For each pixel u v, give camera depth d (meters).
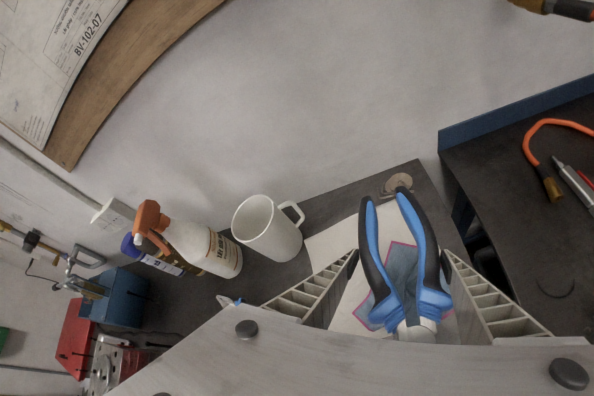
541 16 0.166
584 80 0.219
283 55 0.266
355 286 0.364
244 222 0.449
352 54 0.265
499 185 0.304
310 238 0.465
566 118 0.258
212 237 0.459
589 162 0.206
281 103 0.328
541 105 0.286
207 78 0.283
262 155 0.413
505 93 0.286
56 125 0.273
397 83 0.298
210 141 0.377
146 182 0.446
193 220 0.580
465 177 0.351
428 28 0.223
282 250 0.423
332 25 0.233
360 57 0.268
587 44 0.172
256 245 0.385
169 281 0.632
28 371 0.888
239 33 0.236
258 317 0.056
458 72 0.270
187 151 0.390
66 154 0.328
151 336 0.542
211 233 0.464
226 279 0.521
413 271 0.305
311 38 0.247
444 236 0.325
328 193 0.507
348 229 0.431
